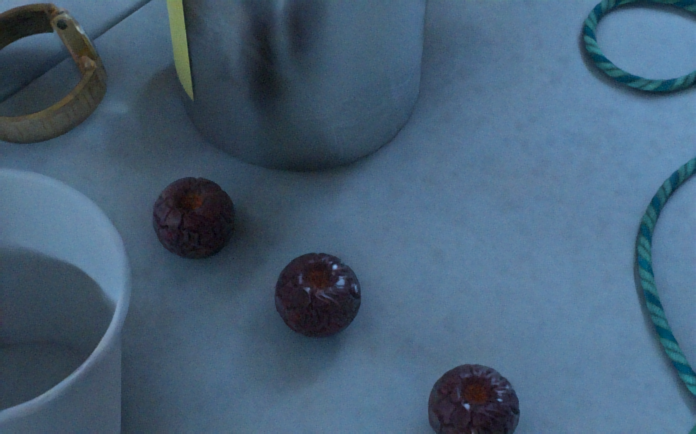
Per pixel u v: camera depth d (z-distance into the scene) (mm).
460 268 524
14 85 574
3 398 478
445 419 463
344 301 488
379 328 507
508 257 527
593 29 591
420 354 501
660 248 531
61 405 398
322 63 497
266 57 495
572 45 592
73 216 432
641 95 576
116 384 437
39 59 582
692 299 517
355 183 547
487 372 469
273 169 550
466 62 585
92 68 548
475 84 578
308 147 536
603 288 519
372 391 492
